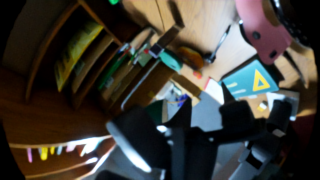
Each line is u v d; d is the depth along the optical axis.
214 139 0.095
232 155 1.380
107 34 0.313
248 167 0.102
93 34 0.238
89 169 0.554
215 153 0.089
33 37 0.138
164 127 0.156
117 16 0.402
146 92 0.599
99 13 0.322
